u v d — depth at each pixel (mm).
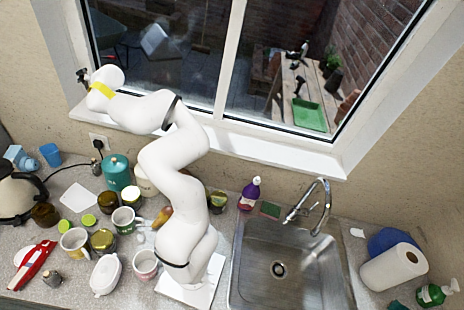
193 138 546
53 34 818
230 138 1054
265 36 4129
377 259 951
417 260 860
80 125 1042
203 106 1198
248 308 860
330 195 818
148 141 1051
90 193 1049
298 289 1103
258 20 3970
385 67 837
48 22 788
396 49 793
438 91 721
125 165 1011
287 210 1179
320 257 1198
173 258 548
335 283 1036
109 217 995
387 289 1004
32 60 848
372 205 1138
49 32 800
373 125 920
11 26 772
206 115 1075
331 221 1182
